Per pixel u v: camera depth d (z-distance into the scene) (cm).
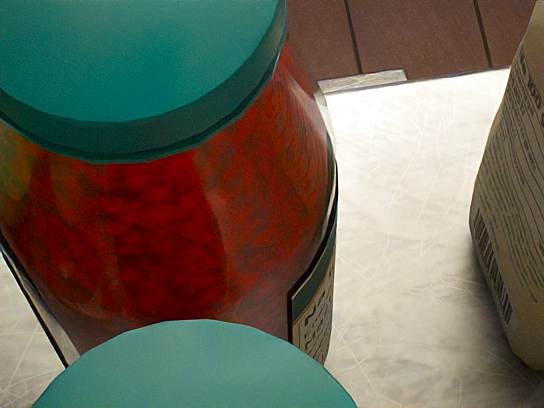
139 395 20.3
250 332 20.6
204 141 23.2
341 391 20.2
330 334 38.9
